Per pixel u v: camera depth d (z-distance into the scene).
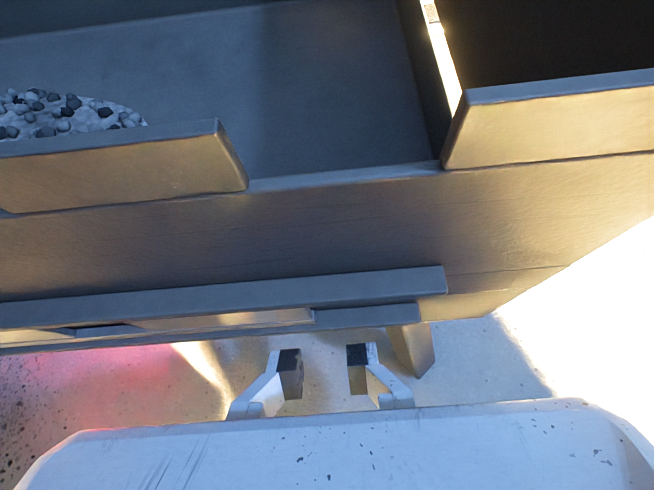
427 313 0.154
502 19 0.122
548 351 0.257
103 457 0.118
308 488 0.100
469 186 0.057
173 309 0.094
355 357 0.159
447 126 0.174
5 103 0.247
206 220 0.063
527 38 0.108
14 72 0.276
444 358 0.262
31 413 0.273
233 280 0.095
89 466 0.115
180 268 0.084
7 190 0.051
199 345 0.283
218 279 0.093
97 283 0.091
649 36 0.067
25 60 0.281
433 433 0.111
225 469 0.109
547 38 0.099
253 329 0.133
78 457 0.119
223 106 0.239
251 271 0.089
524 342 0.261
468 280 0.109
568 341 0.259
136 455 0.117
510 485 0.095
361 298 0.091
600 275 0.277
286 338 0.279
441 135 0.185
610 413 0.109
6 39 0.293
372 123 0.221
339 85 0.238
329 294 0.092
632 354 0.252
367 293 0.091
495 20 0.128
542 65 0.102
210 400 0.265
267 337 0.281
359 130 0.220
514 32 0.115
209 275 0.090
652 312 0.262
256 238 0.071
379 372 0.148
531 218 0.070
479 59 0.144
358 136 0.218
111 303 0.096
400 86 0.232
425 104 0.212
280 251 0.078
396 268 0.094
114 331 0.130
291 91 0.239
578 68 0.087
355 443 0.111
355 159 0.211
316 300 0.091
